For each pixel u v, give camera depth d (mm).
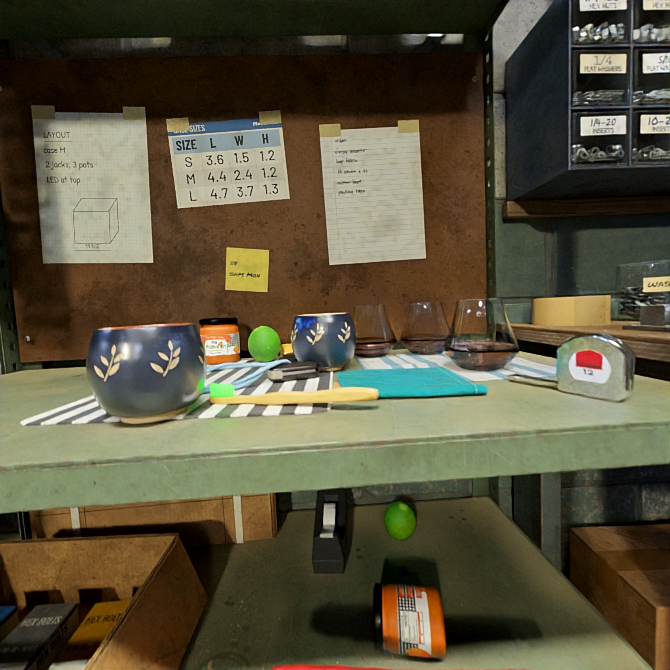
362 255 660
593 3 496
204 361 305
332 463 227
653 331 426
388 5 576
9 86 608
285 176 642
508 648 399
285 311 661
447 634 420
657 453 238
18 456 229
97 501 221
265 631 436
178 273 646
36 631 390
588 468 236
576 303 551
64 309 640
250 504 601
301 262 655
